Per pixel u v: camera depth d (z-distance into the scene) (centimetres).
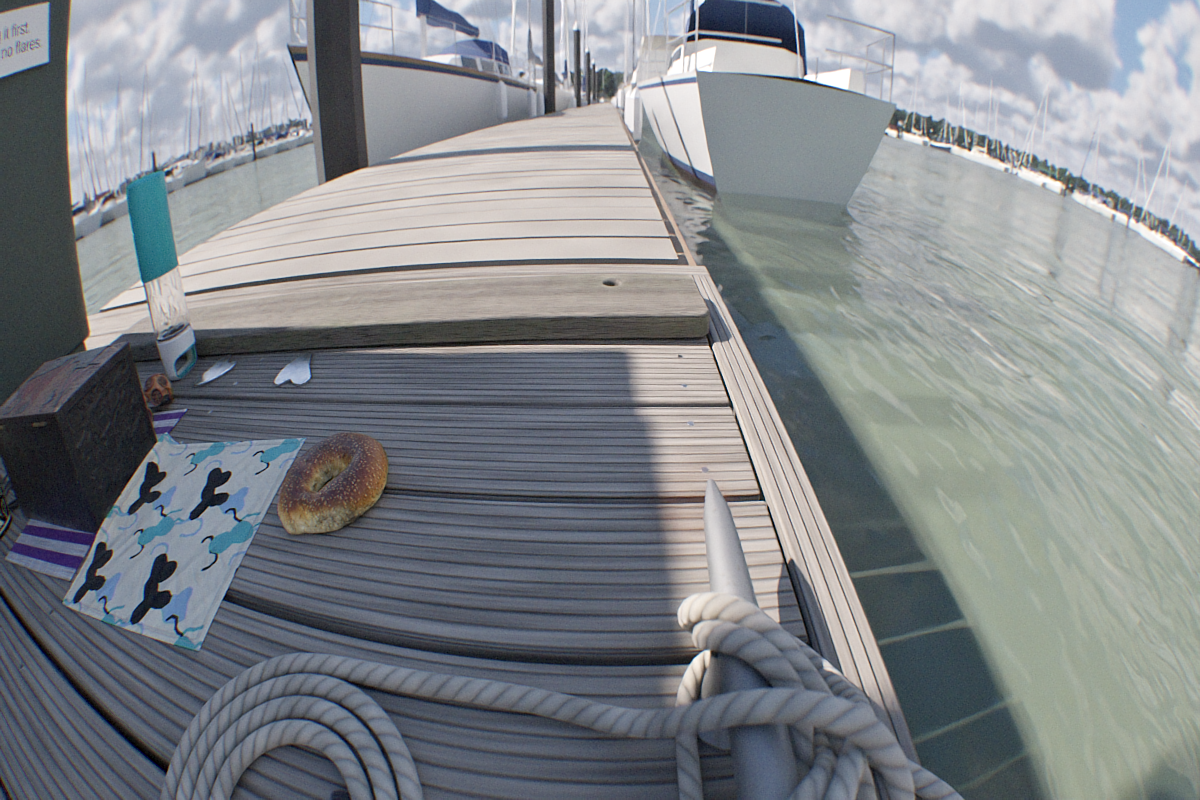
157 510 31.6
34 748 9.4
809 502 36.0
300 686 21.4
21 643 14.2
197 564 27.9
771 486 37.8
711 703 17.7
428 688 22.9
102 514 27.3
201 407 46.8
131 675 18.6
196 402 47.7
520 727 22.5
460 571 31.1
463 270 84.0
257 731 18.4
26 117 31.4
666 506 36.5
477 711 23.1
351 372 53.7
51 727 11.7
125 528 28.8
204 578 27.0
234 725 18.2
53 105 38.7
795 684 17.3
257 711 19.3
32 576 19.7
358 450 36.2
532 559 32.2
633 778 20.4
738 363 55.0
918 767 17.5
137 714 16.8
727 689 19.0
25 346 40.2
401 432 44.0
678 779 19.7
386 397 49.1
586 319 58.4
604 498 37.7
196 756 15.9
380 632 26.7
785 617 27.8
